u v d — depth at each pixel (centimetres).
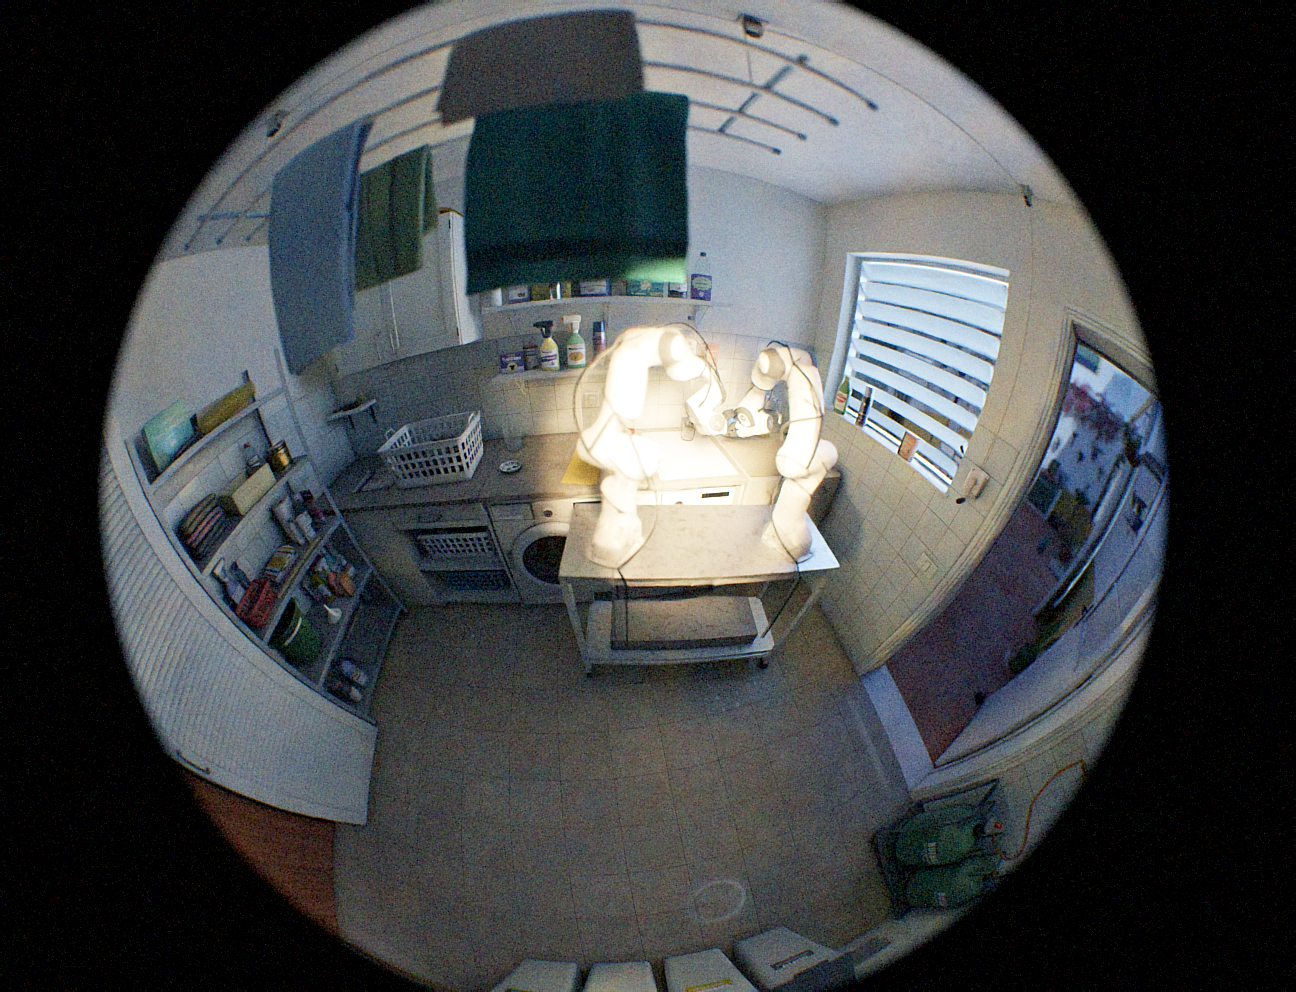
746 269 129.5
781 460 82.9
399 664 128.8
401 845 42.7
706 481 132.7
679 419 180.1
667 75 27.0
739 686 134.6
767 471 197.1
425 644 144.1
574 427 174.0
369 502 115.7
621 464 80.8
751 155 71.3
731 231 115.8
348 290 28.6
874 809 58.9
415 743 93.3
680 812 82.0
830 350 145.2
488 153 27.0
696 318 144.3
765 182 95.7
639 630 133.1
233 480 50.9
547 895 42.8
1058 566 120.1
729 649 132.9
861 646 129.3
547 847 64.6
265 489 60.3
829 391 158.3
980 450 62.8
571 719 120.8
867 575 131.6
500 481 131.2
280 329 25.8
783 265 127.7
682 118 26.2
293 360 30.9
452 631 155.1
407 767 80.7
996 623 118.5
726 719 119.9
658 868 58.5
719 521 112.2
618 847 67.8
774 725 113.6
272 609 56.6
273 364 70.7
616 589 191.0
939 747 69.8
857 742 94.2
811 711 116.1
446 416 141.3
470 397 152.2
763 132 50.8
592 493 127.7
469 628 158.8
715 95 34.5
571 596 96.8
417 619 157.6
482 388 150.7
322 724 55.2
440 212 73.0
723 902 39.3
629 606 144.4
